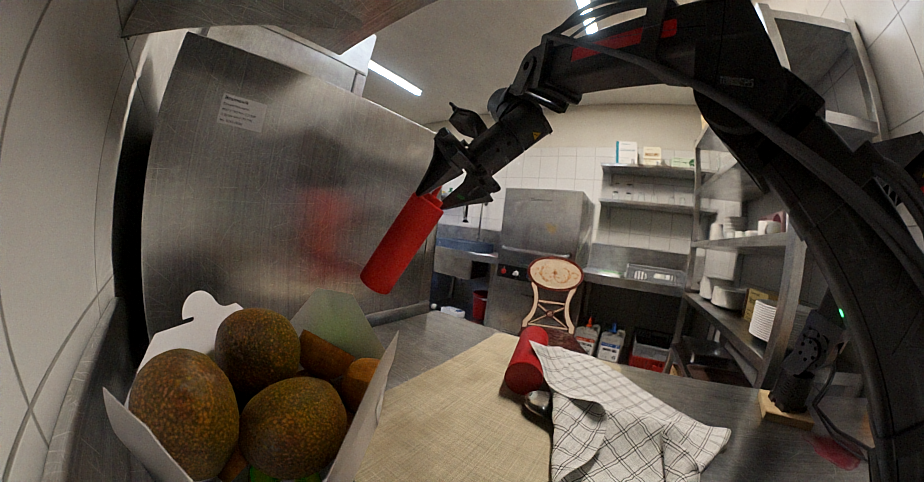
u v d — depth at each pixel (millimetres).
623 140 2320
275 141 350
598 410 261
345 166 462
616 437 223
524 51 1854
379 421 253
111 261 175
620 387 349
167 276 239
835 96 293
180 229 252
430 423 263
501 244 2240
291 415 126
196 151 256
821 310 166
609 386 354
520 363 338
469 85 2560
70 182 75
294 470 112
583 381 374
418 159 615
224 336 144
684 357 1094
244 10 169
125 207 228
